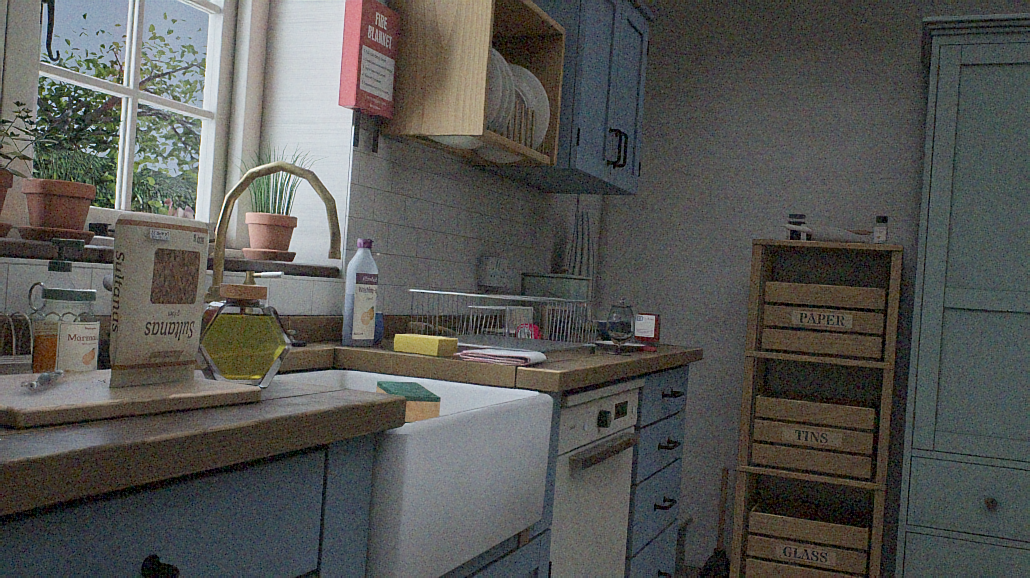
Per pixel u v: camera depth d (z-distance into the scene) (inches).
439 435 52.55
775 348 134.96
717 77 152.07
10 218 66.51
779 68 148.46
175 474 33.53
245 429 36.92
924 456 120.62
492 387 71.72
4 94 65.46
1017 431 117.00
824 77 145.89
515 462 63.43
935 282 120.61
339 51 88.11
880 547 128.77
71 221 62.71
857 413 130.58
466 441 55.92
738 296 149.96
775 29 148.84
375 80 87.26
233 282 73.11
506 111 93.00
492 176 116.36
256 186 91.06
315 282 83.19
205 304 70.36
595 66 111.84
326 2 88.79
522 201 125.75
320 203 88.48
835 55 145.36
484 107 87.34
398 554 49.63
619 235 157.53
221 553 38.24
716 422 150.77
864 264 143.04
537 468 67.44
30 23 66.97
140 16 78.90
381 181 92.33
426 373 74.38
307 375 72.42
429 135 89.80
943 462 119.74
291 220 83.24
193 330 42.39
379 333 84.10
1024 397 116.81
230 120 89.39
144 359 39.81
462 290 110.64
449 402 72.65
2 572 28.86
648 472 103.15
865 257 143.01
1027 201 117.22
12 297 55.17
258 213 82.11
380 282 93.40
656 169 155.45
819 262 145.49
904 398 140.48
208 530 37.43
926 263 121.06
